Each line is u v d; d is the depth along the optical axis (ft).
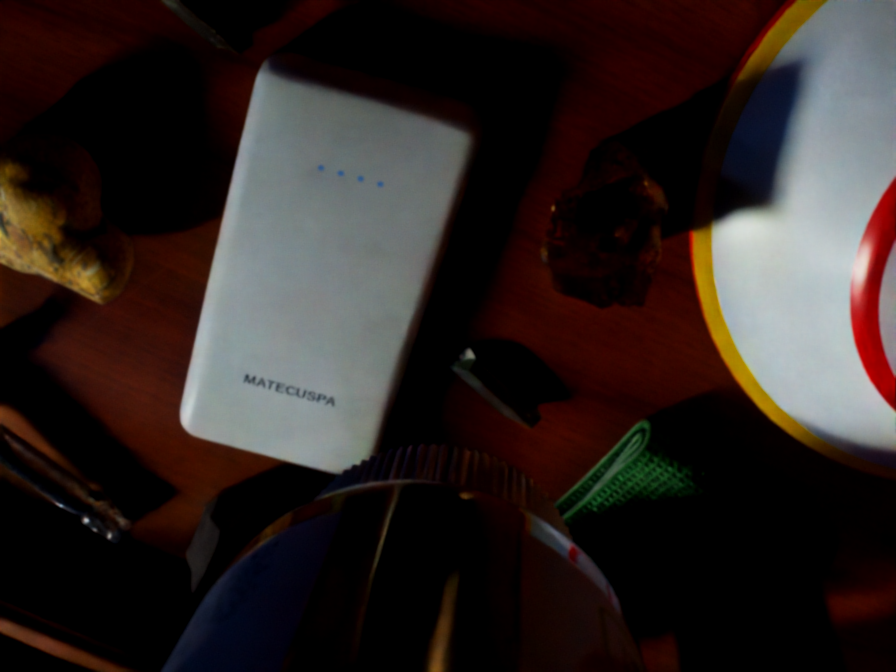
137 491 1.632
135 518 1.657
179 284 1.463
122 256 1.365
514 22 1.280
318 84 1.270
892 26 1.192
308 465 1.527
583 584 0.259
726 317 1.419
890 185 1.197
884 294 1.243
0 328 1.507
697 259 1.388
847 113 1.221
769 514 1.549
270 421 1.493
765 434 1.537
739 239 1.348
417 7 1.276
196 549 1.569
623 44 1.286
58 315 1.493
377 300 1.399
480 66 1.307
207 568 1.504
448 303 1.460
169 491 1.629
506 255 1.424
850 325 1.286
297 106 1.282
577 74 1.306
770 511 1.550
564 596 0.244
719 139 1.310
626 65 1.298
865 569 1.648
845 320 1.288
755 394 1.477
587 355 1.489
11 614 1.637
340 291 1.395
